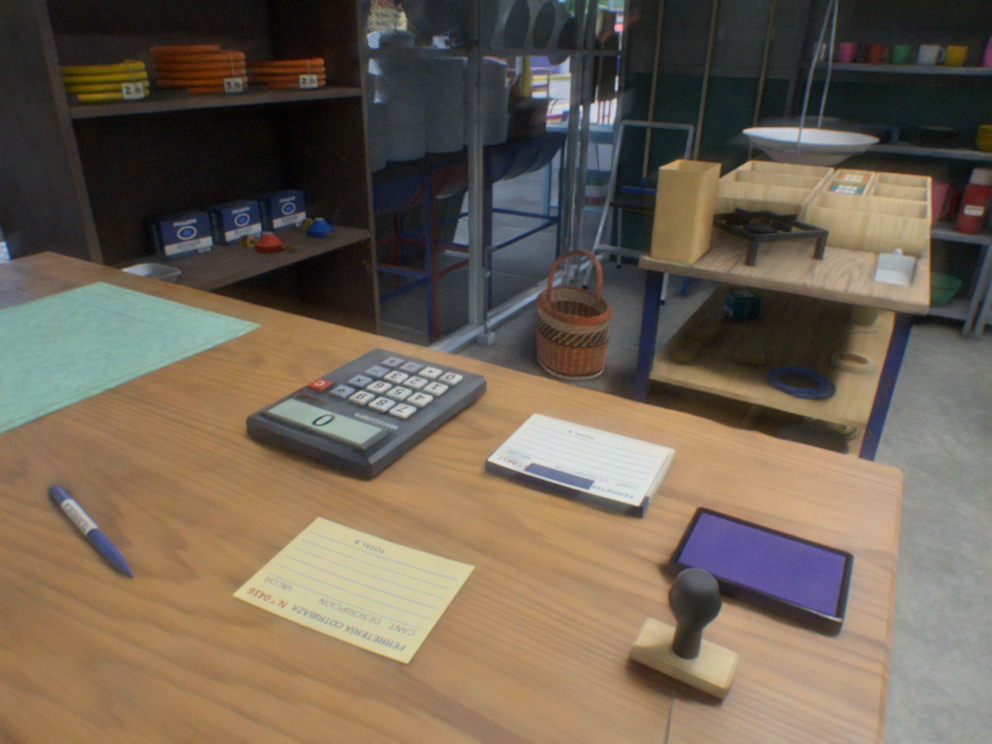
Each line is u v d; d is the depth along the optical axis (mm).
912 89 3410
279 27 1775
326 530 506
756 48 3687
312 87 1631
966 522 2076
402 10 2320
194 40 1607
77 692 378
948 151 3199
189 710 369
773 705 378
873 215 1800
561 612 439
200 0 1597
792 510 540
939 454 2429
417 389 670
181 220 1587
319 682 388
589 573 472
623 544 500
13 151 1224
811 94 3637
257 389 713
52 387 705
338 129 1799
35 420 647
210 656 402
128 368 749
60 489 537
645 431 648
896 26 3351
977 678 1553
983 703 1492
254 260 1600
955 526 2058
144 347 801
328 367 764
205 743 352
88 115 1161
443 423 656
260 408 677
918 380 2977
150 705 371
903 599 1779
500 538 504
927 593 1800
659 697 382
